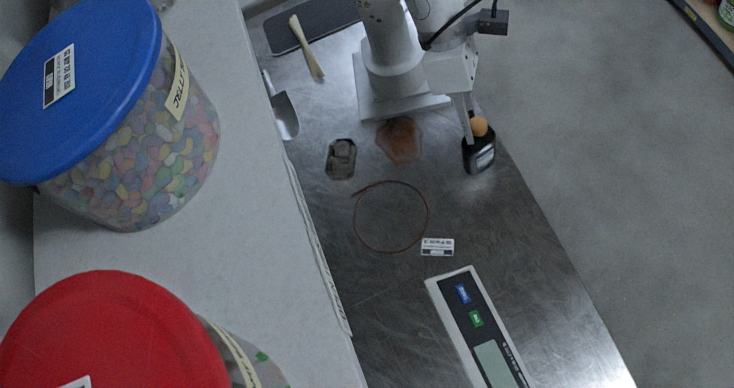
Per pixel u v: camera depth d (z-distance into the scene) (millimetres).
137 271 405
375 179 960
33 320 251
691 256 1584
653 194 1706
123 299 245
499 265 845
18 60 365
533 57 2054
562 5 2151
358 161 984
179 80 368
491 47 2116
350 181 969
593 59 1996
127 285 247
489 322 760
